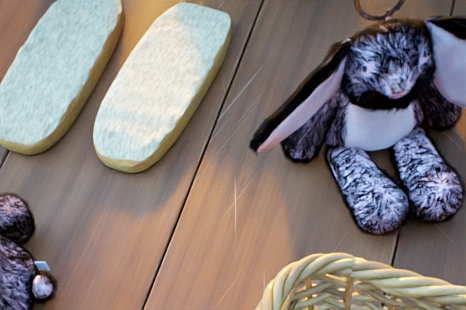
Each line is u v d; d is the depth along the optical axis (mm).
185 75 511
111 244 476
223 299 445
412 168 446
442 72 417
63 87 521
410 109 452
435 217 436
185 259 463
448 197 427
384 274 338
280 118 406
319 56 532
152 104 502
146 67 518
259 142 414
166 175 498
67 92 519
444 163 439
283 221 467
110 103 505
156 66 517
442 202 427
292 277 344
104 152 497
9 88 526
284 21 554
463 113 490
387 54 390
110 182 501
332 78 407
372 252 447
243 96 523
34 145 510
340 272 347
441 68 415
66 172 510
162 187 493
